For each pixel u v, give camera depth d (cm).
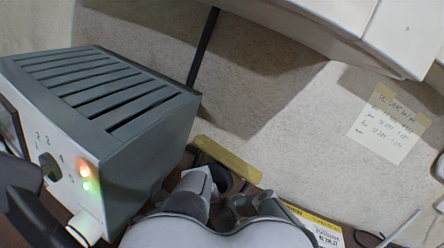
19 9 41.9
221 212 14.8
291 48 28.7
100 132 13.8
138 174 18.5
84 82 18.7
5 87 13.0
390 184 32.0
